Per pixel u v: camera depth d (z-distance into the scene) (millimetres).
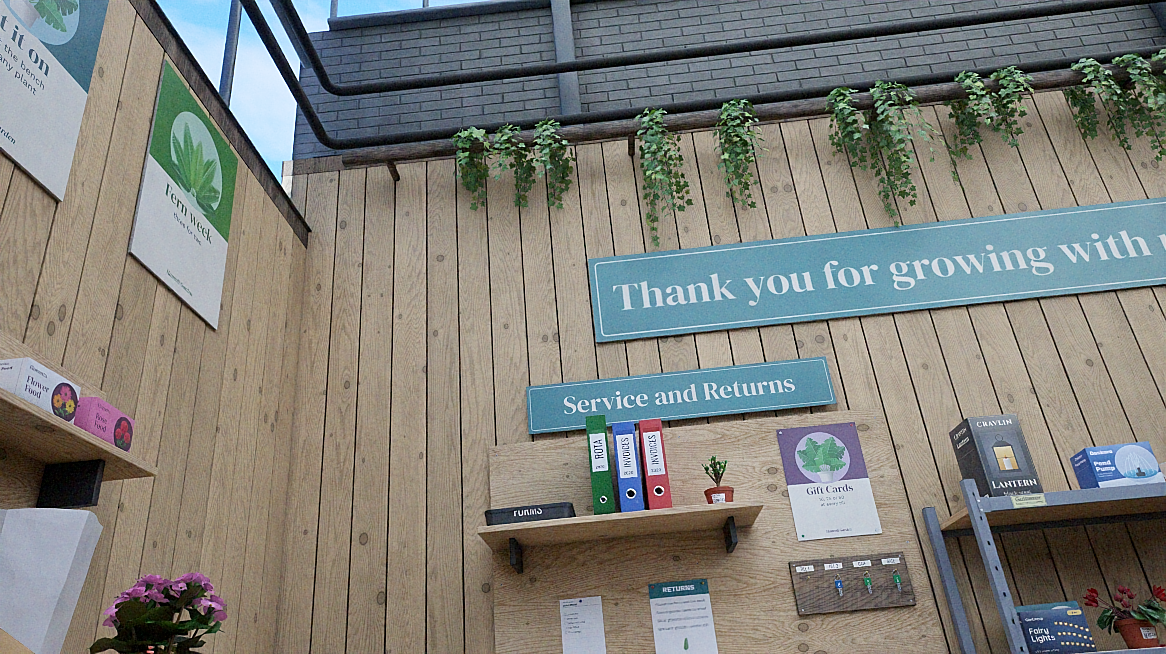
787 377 3205
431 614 2929
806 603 2827
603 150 3786
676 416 3164
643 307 3397
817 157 3699
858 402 3172
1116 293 3306
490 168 3785
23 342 1821
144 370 2272
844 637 2787
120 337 2175
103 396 2046
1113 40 3993
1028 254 3389
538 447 3152
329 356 3410
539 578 2936
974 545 2913
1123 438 3046
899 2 4196
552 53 4202
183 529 2389
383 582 2988
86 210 2089
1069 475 3000
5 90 1832
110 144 2228
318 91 4191
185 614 2356
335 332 3457
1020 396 3142
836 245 3467
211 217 2742
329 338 3453
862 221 3528
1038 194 3529
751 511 2762
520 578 2940
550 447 3148
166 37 2592
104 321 2115
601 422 2885
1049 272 3347
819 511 2973
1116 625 2515
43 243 1916
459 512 3084
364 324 3464
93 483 1789
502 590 2926
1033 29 4058
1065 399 3126
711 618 2837
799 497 2999
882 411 3150
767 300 3374
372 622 2930
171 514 2333
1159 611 2463
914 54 4040
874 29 3836
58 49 2033
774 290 3392
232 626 2623
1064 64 3681
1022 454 2741
